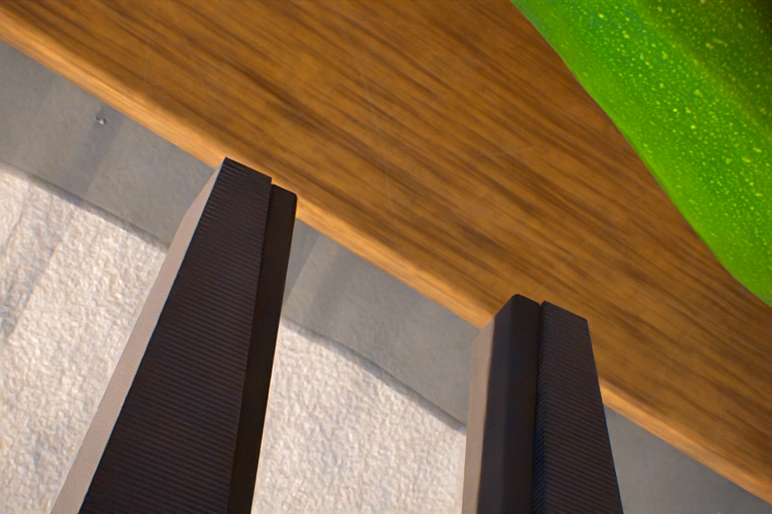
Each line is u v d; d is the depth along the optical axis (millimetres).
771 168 404
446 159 502
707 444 538
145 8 469
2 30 461
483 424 136
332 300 529
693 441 537
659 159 411
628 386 526
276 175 484
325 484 530
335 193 491
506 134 508
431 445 543
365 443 535
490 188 507
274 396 523
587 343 140
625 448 568
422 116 499
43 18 459
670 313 531
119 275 505
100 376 504
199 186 512
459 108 503
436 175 501
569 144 516
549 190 514
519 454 132
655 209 527
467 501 134
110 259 504
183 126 475
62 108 497
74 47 463
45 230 497
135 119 484
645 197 526
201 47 475
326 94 488
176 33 472
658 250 528
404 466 540
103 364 504
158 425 118
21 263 494
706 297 535
